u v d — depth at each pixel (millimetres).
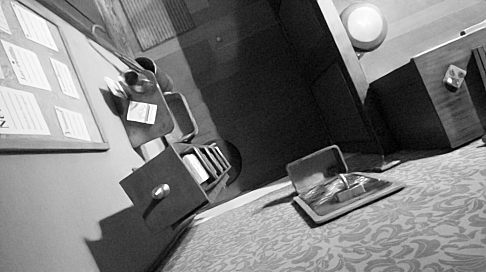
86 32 1579
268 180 2417
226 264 949
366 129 1639
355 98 1598
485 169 801
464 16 2449
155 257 1322
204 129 2427
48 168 878
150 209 844
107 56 1809
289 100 2432
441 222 643
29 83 931
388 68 2438
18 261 657
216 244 1213
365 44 1776
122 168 1372
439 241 576
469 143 1117
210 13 2449
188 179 846
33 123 874
